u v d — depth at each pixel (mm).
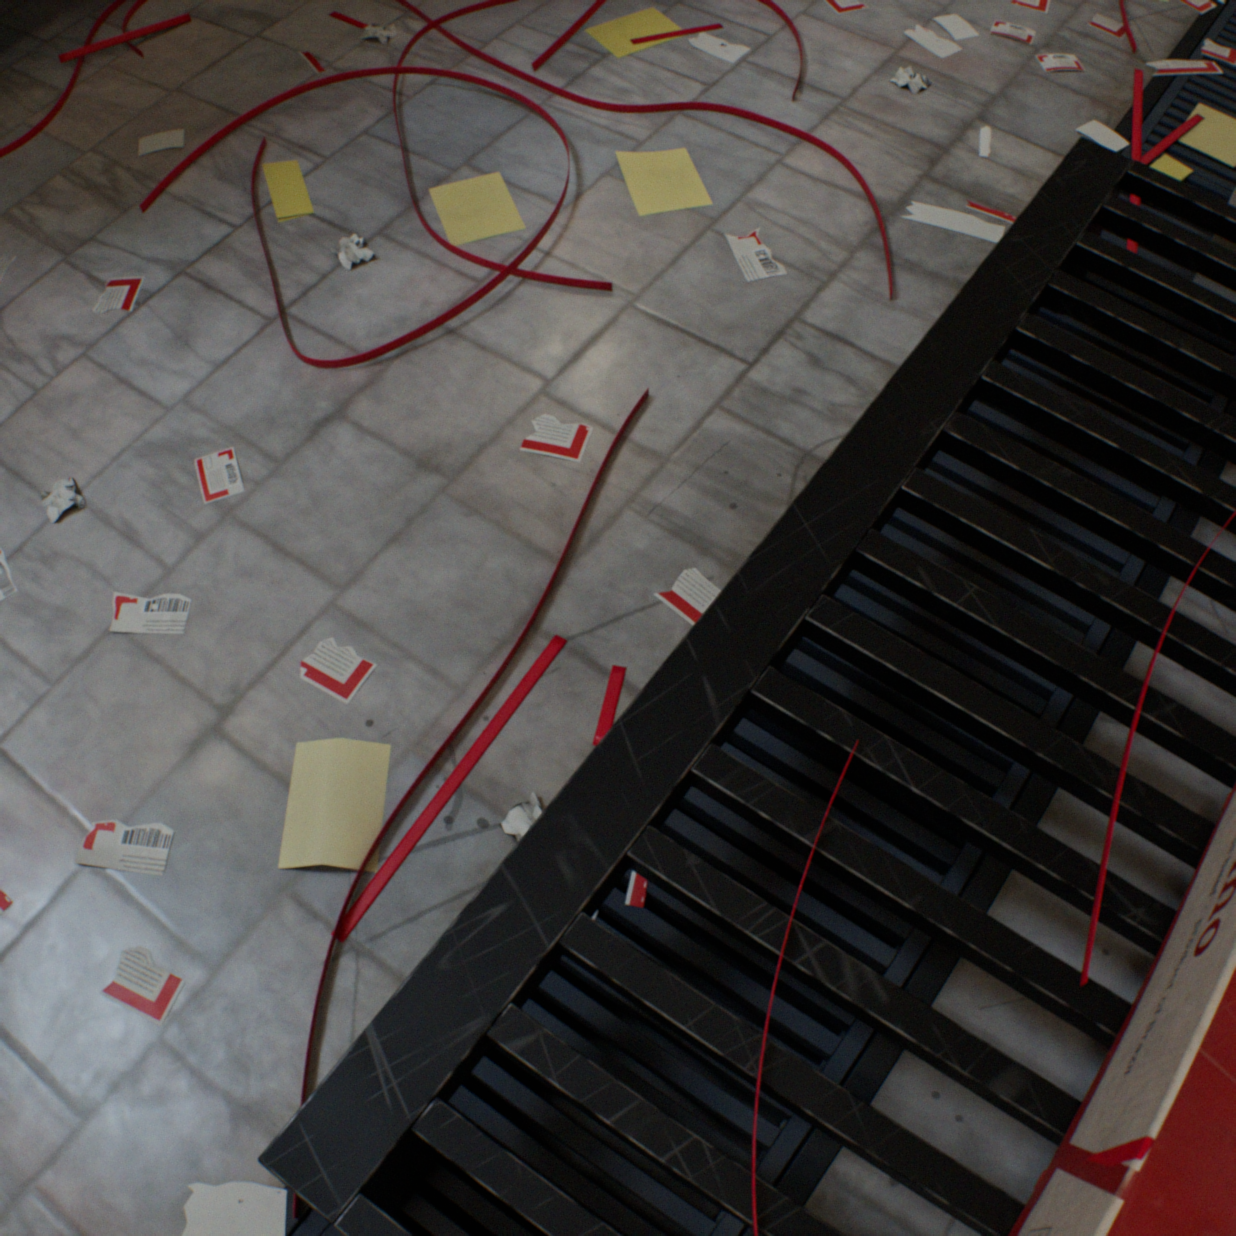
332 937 869
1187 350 955
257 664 1007
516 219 1291
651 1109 659
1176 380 1159
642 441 1122
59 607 1042
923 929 728
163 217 1320
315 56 1485
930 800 754
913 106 1396
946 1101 808
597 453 1115
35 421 1161
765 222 1281
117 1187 784
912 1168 636
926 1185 631
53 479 1120
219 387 1174
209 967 871
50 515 1087
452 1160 646
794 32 1476
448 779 948
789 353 1177
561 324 1204
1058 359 963
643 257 1254
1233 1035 515
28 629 1031
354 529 1077
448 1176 791
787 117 1384
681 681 802
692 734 782
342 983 864
